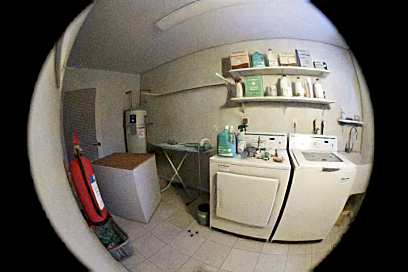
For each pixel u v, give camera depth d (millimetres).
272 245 866
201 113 2041
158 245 991
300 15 589
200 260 827
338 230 526
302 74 1161
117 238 898
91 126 1691
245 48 1517
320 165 668
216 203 1073
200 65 1929
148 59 2032
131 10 695
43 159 72
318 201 658
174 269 696
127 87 2501
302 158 884
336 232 524
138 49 1590
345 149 906
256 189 920
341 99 901
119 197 1300
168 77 2305
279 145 1310
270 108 1506
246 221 987
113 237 873
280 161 897
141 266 654
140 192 1322
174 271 671
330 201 585
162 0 671
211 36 1456
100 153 1810
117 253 626
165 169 2655
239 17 976
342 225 542
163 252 901
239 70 1406
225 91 1791
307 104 1227
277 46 1271
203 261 813
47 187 61
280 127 1469
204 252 933
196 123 2112
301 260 495
